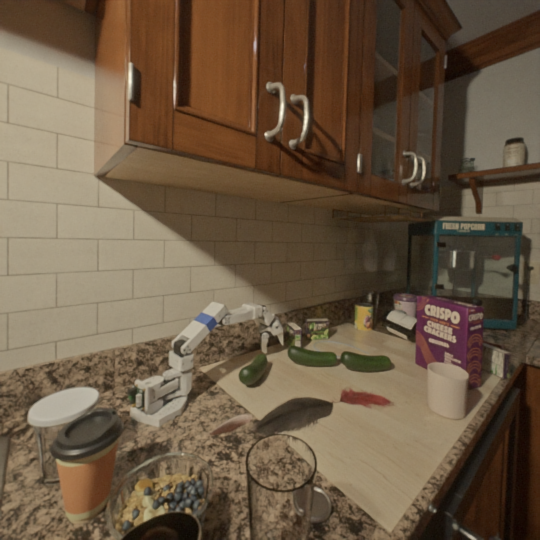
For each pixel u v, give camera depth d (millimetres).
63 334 609
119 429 385
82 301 630
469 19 1391
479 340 714
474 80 1605
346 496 407
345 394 659
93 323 645
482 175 1384
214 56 477
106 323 663
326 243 1194
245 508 385
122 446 491
